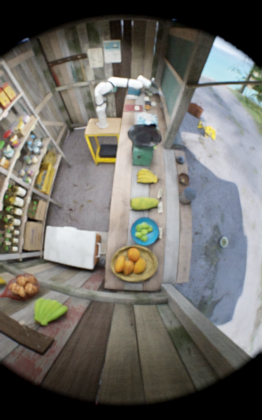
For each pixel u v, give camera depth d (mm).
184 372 149
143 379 146
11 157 858
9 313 296
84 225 1913
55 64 895
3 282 448
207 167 2136
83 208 1975
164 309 581
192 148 2243
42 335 249
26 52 519
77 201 2004
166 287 780
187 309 444
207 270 1695
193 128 2404
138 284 855
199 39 189
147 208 925
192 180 2065
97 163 2116
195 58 288
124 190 1025
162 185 1032
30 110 851
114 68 1096
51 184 1608
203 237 1829
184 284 1663
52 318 341
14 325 235
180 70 590
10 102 581
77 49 750
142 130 861
